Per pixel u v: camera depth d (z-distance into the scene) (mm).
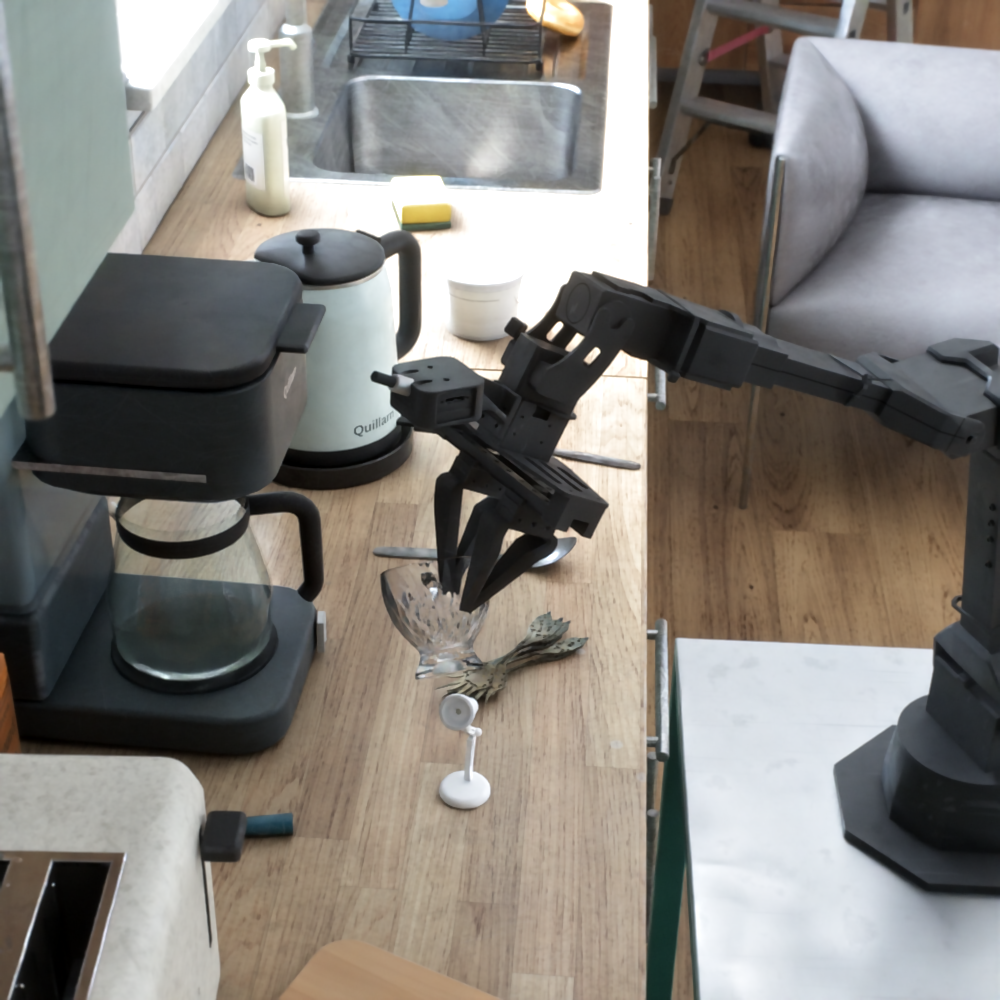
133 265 1295
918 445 3588
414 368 1069
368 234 1668
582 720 1380
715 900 1416
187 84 2298
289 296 1254
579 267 2114
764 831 1486
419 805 1293
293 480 1666
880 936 1385
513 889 1220
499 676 1408
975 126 3405
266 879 1225
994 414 1226
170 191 2240
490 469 1127
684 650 1703
